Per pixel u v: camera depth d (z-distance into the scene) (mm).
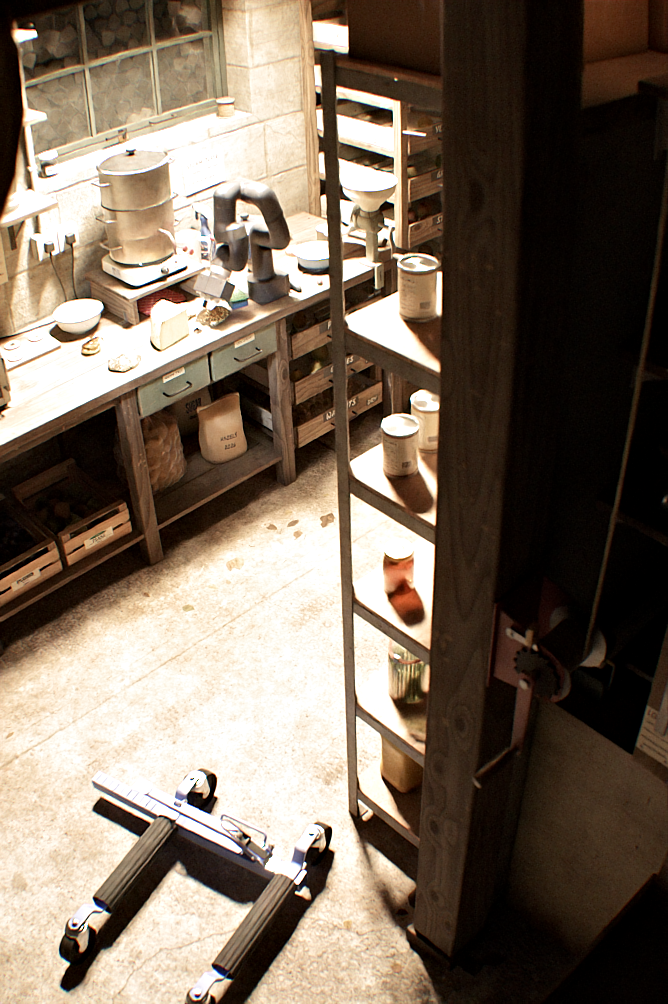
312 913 2638
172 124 3865
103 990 2452
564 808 2218
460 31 1184
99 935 2591
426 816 2192
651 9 1672
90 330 3572
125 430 3425
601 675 2030
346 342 1950
